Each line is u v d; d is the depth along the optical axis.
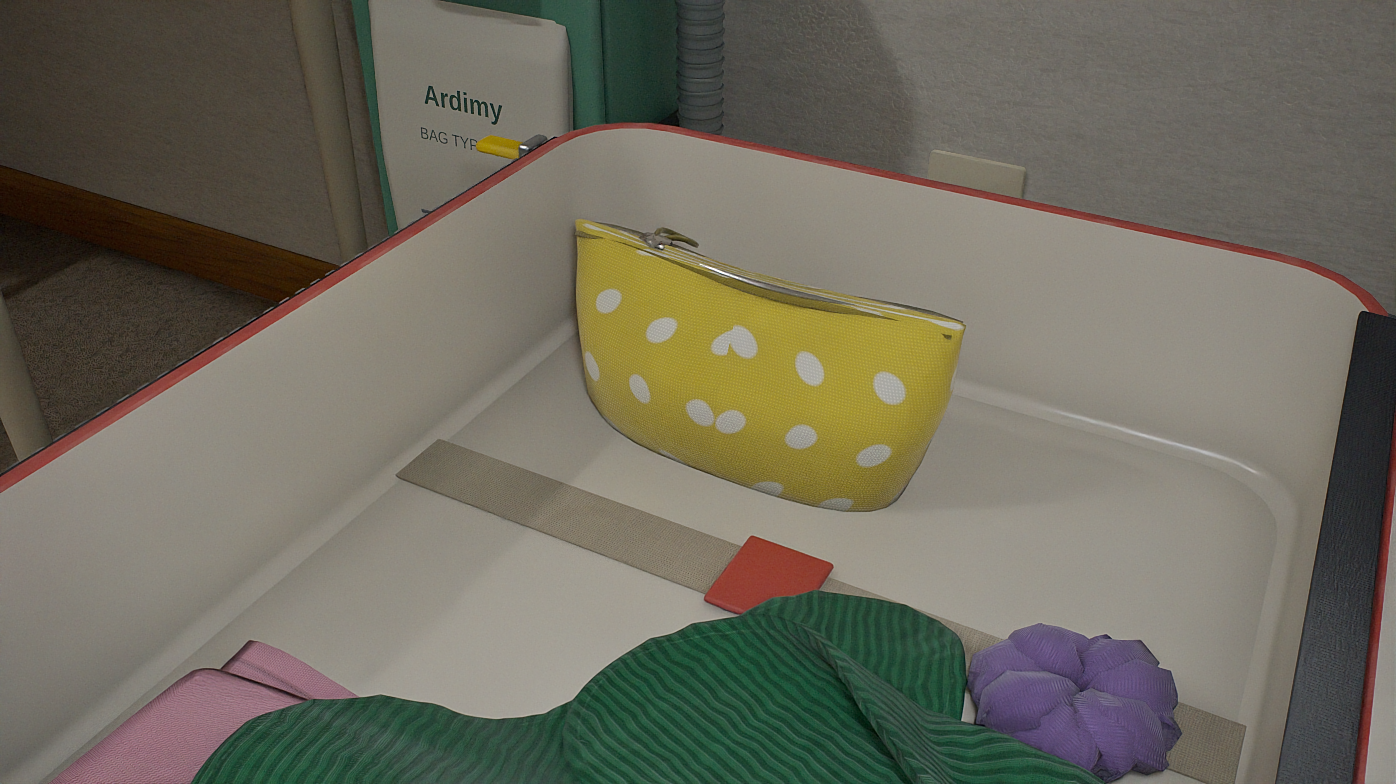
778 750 0.362
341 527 0.459
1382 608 0.282
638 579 0.436
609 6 0.858
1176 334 0.476
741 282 0.460
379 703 0.349
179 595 0.401
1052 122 0.967
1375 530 0.312
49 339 1.477
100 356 1.446
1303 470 0.459
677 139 0.543
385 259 0.448
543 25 0.868
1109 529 0.458
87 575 0.366
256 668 0.363
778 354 0.451
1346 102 0.859
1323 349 0.441
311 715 0.331
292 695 0.353
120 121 1.542
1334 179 0.888
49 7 1.497
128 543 0.376
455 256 0.486
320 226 1.457
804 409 0.449
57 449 0.347
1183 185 0.943
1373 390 0.365
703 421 0.470
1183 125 0.920
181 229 1.579
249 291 1.570
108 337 1.481
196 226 1.567
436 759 0.331
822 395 0.445
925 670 0.389
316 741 0.319
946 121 1.010
